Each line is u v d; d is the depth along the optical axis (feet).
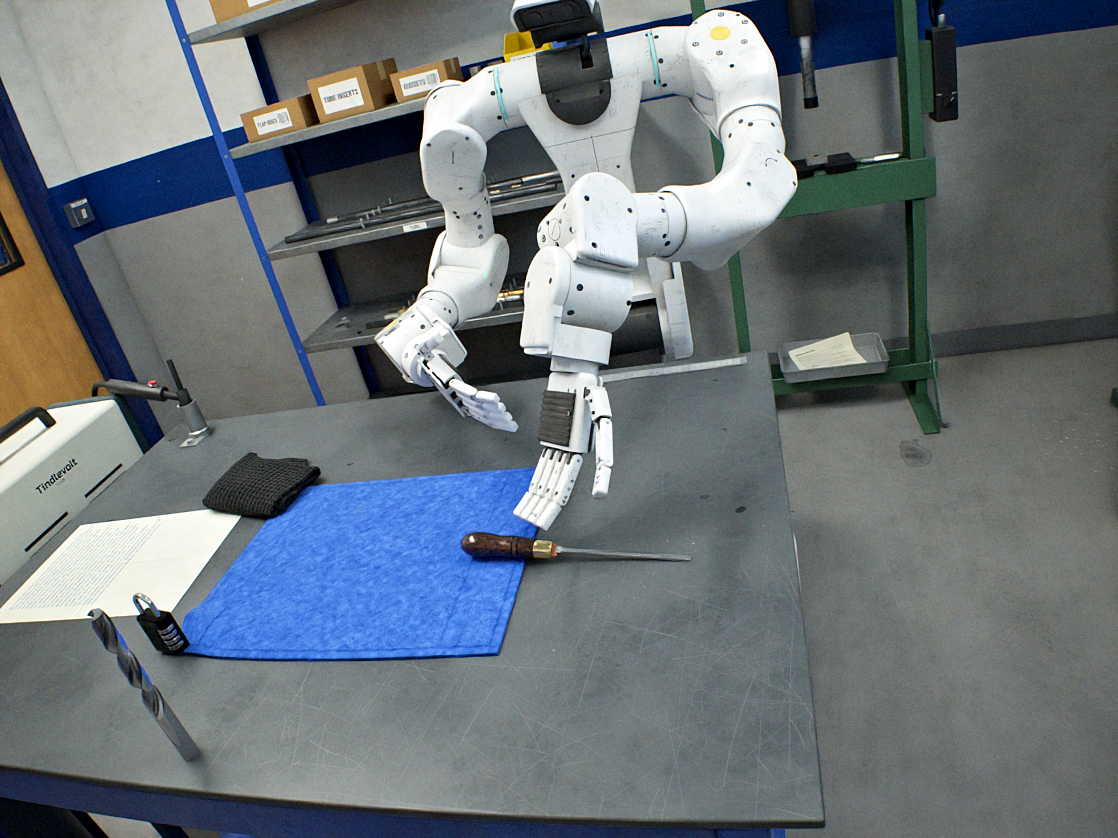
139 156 9.679
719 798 1.813
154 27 8.774
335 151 9.197
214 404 11.533
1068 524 6.124
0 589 3.506
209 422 4.815
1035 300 8.530
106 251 10.362
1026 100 7.517
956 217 8.259
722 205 2.986
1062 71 7.302
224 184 9.673
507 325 9.965
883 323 9.030
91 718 2.547
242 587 3.056
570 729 2.107
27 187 9.281
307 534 3.311
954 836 4.155
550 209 9.094
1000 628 5.391
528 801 1.927
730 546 2.643
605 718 2.114
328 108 7.787
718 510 2.838
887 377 8.170
